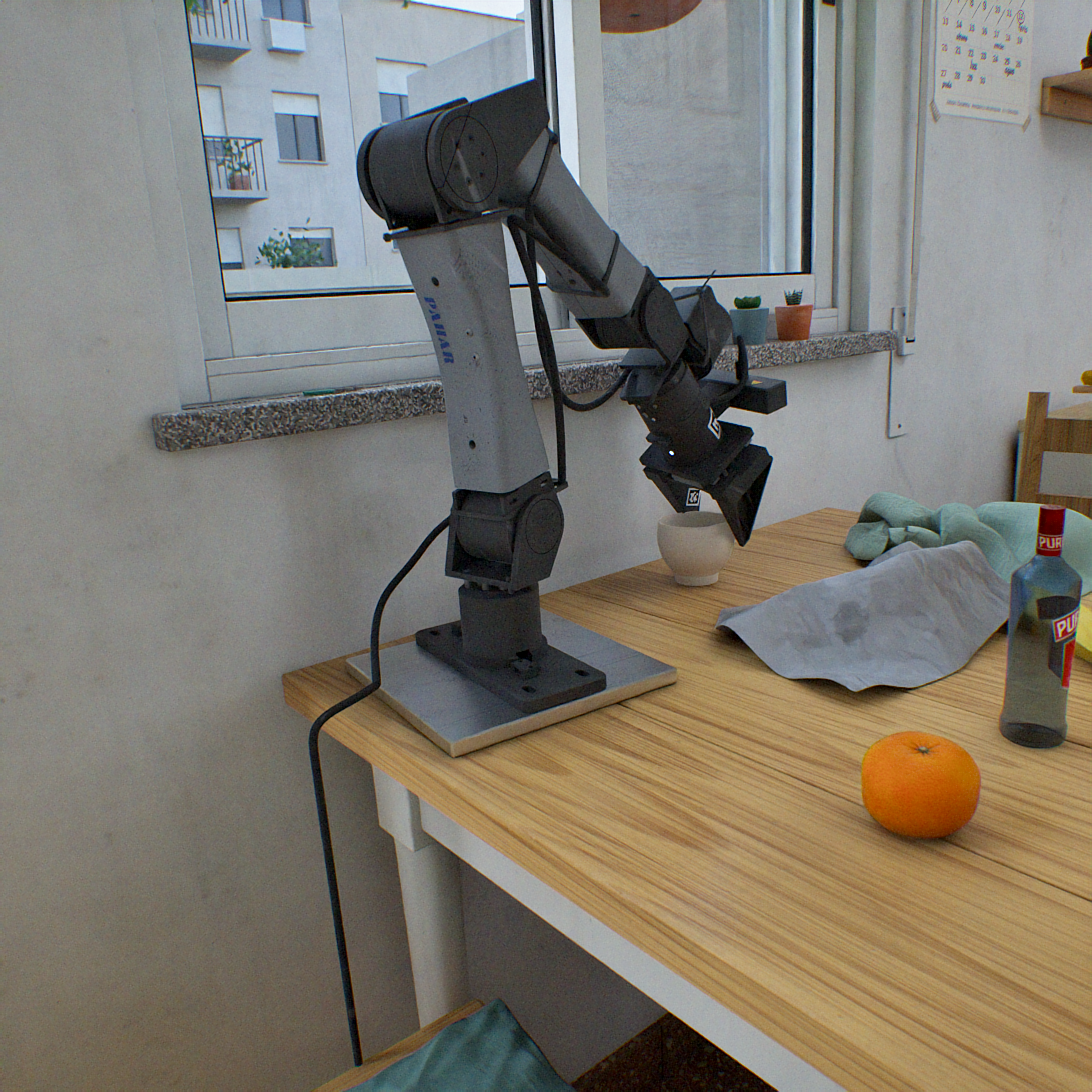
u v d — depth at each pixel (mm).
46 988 724
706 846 505
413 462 858
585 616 886
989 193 1444
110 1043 765
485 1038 727
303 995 880
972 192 1411
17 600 665
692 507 996
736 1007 418
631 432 1031
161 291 692
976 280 1463
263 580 784
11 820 687
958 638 734
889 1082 356
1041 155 1534
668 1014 1259
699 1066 1280
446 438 877
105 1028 760
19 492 654
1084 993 383
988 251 1472
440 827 744
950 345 1444
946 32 1293
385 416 796
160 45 730
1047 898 444
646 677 703
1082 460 1542
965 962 406
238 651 780
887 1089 358
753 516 938
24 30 608
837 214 1255
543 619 845
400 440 846
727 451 888
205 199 773
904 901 449
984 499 1607
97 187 652
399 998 956
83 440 675
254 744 804
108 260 665
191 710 763
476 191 607
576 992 1135
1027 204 1530
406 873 802
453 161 589
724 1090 1238
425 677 728
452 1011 795
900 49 1232
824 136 1216
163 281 718
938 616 735
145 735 741
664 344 806
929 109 1299
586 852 506
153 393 701
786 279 1217
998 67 1399
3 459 644
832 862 484
